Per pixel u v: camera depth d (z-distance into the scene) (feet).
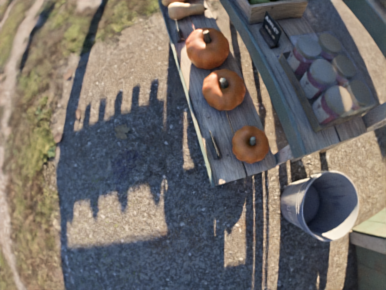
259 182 3.583
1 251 3.970
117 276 3.498
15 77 5.362
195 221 3.579
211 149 2.252
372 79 3.673
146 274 3.450
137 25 4.875
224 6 2.002
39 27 5.907
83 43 5.045
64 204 3.993
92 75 4.671
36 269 3.703
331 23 4.171
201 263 3.386
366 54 3.837
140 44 4.676
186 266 3.405
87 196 3.959
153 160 3.939
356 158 3.380
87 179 4.044
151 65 4.463
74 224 3.858
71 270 3.628
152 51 4.546
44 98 4.797
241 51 4.246
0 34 6.919
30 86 5.051
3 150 4.691
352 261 2.914
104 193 3.923
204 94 2.219
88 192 3.976
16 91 5.160
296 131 1.433
